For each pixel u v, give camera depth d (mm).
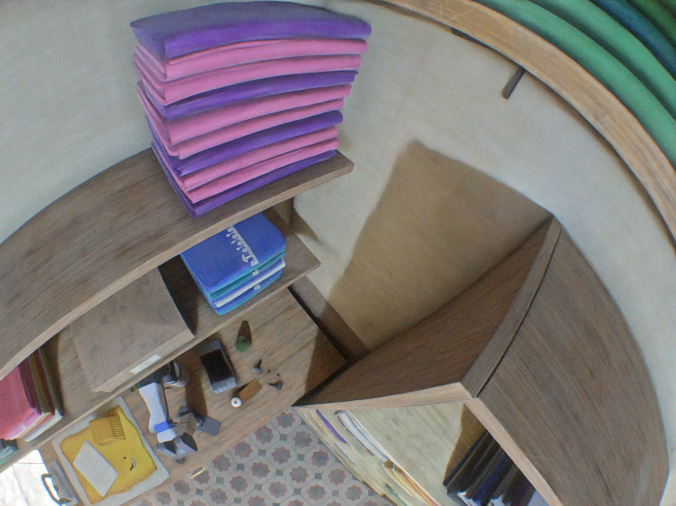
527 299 218
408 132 457
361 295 916
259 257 589
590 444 149
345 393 541
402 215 588
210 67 196
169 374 844
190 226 357
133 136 380
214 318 672
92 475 676
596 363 199
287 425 1767
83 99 250
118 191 363
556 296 230
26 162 229
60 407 427
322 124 376
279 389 1109
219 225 374
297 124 353
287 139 371
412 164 492
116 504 652
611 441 151
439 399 197
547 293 229
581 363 195
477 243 467
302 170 454
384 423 477
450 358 229
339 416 722
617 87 52
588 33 51
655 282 193
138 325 537
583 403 172
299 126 355
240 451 1601
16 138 185
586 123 207
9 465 238
